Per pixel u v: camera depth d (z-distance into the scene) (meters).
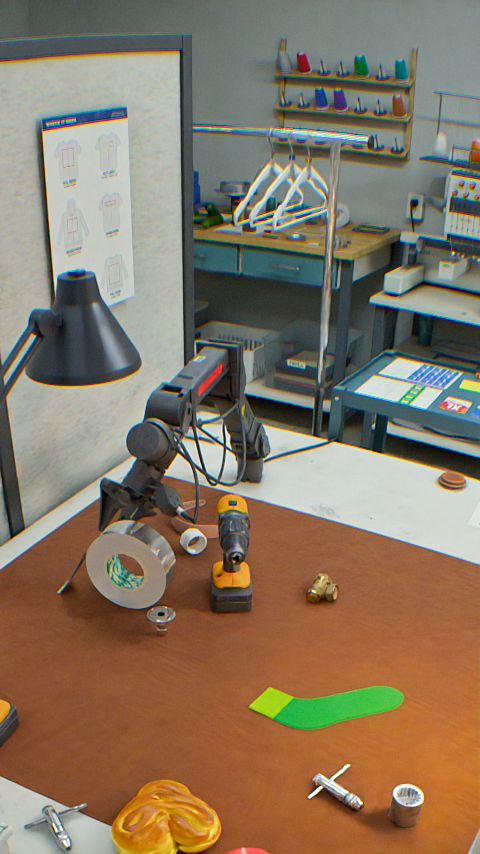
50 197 1.453
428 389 2.108
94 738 1.380
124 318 1.839
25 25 3.460
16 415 1.678
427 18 2.749
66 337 1.014
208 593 1.655
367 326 3.959
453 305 3.203
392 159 3.315
